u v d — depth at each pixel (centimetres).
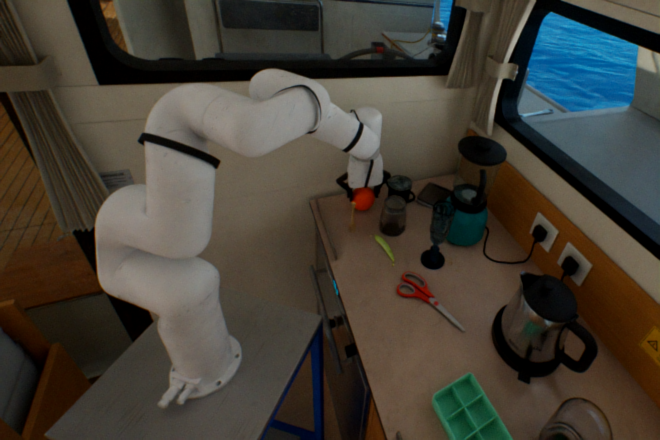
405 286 92.1
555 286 78.2
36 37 65.4
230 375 72.5
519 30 96.9
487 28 110.7
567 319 72.3
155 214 51.5
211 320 63.3
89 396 66.8
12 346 88.8
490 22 110.0
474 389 73.8
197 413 67.3
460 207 101.4
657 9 68.7
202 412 67.6
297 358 78.2
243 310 85.0
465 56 108.8
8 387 85.5
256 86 61.2
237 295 87.8
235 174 98.4
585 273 89.3
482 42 112.8
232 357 74.9
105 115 76.9
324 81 95.6
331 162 111.2
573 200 93.3
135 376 70.5
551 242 98.3
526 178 108.0
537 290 76.5
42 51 66.8
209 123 51.0
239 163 97.2
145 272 56.1
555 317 72.0
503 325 81.5
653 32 70.5
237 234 109.7
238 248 112.8
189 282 56.3
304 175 109.2
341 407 118.9
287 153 102.3
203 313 60.3
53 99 67.9
